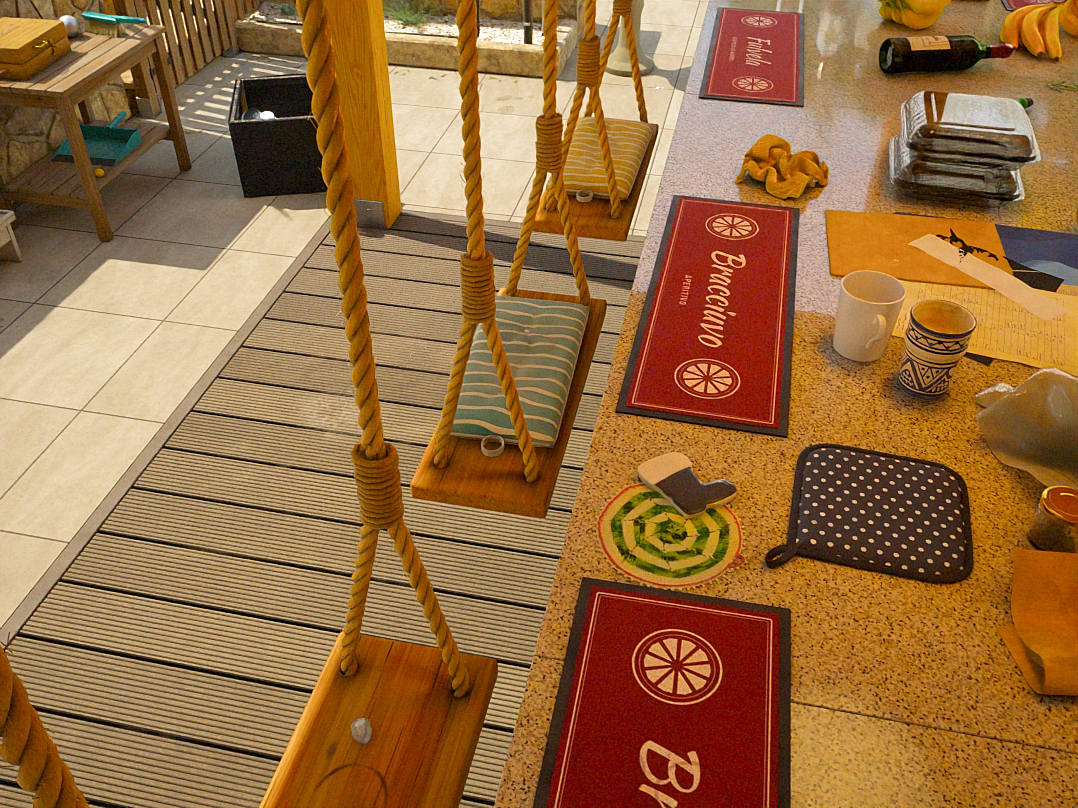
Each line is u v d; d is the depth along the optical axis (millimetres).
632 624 1004
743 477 1181
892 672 966
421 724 1267
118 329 3027
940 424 1261
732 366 1347
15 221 3494
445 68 4746
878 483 1162
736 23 2462
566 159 2272
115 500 2450
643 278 1530
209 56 4637
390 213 3501
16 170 3622
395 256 3380
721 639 990
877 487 1157
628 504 1143
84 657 2085
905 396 1305
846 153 1888
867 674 964
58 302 3141
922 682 957
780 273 1536
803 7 2578
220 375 2851
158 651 2098
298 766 1219
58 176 3457
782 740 903
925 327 1231
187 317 3081
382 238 3476
